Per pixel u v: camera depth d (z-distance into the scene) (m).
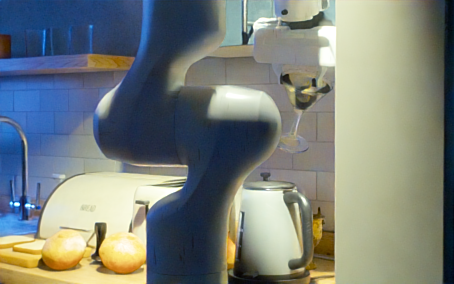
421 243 1.095
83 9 2.650
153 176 2.314
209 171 1.010
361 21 1.143
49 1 2.760
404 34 1.102
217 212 1.033
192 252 1.022
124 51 2.534
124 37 2.532
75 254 1.847
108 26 2.577
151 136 1.025
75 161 2.688
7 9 2.911
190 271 1.022
